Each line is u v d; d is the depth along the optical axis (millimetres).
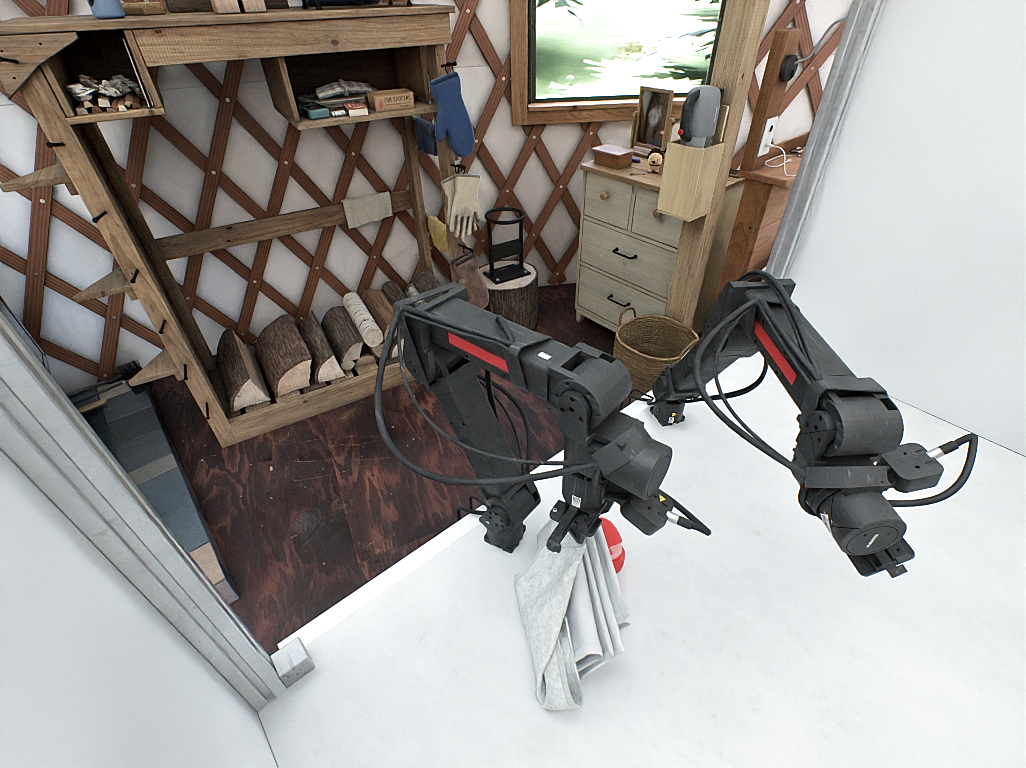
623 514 562
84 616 322
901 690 647
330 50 1525
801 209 1038
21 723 215
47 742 224
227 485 1909
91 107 1390
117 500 396
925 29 815
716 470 941
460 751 605
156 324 1683
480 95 2391
